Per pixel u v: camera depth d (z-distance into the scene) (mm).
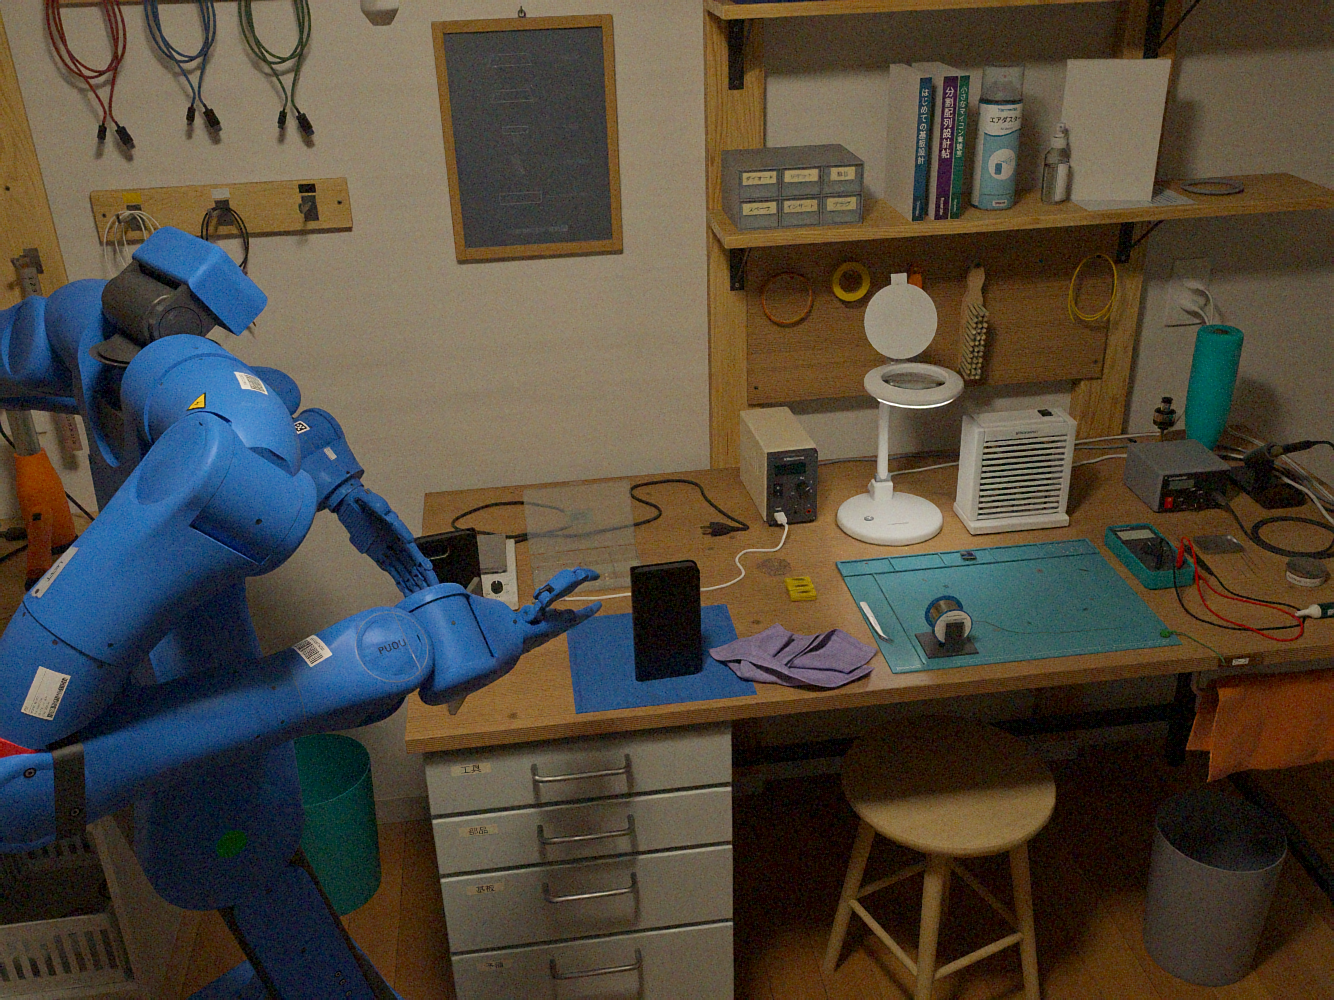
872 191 2123
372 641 1110
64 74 1882
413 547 1606
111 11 1854
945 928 2265
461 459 2235
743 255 2096
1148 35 2028
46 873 2368
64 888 2331
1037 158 2137
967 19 2022
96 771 963
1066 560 1926
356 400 2162
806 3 1768
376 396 2163
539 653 1744
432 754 1624
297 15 1848
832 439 2317
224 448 929
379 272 2071
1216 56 2103
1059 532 2012
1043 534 2008
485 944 1763
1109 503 2097
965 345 2183
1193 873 2041
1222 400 2108
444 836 1672
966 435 1987
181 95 1915
